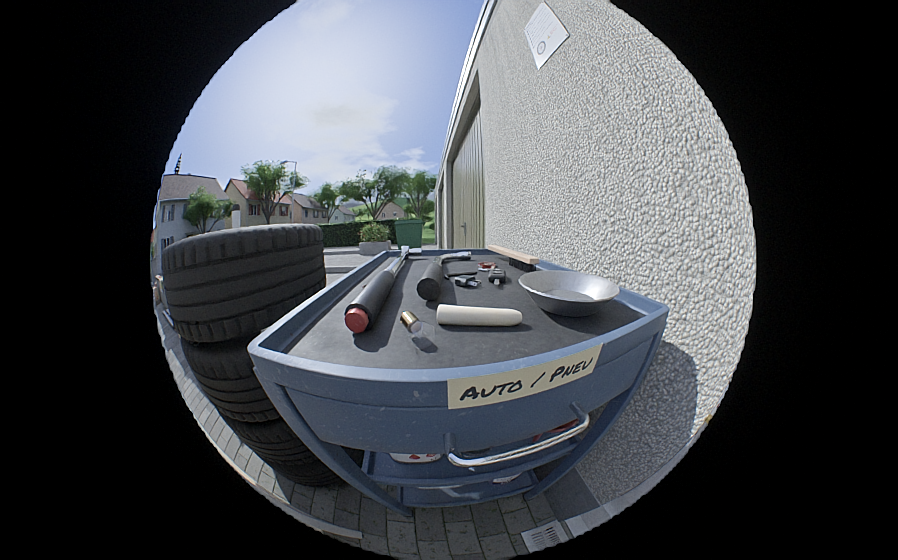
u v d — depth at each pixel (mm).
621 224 280
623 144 229
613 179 281
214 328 140
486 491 307
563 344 157
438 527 180
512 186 798
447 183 3787
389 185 15619
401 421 110
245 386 170
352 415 105
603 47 136
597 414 269
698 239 113
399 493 279
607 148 274
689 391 75
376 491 157
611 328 166
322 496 191
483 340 179
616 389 146
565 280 299
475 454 238
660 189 175
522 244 746
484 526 179
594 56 178
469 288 343
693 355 96
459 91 1753
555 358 112
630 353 135
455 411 112
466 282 349
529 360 115
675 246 160
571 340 161
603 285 240
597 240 355
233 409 125
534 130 546
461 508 278
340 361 133
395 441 114
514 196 789
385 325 206
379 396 99
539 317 220
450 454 95
